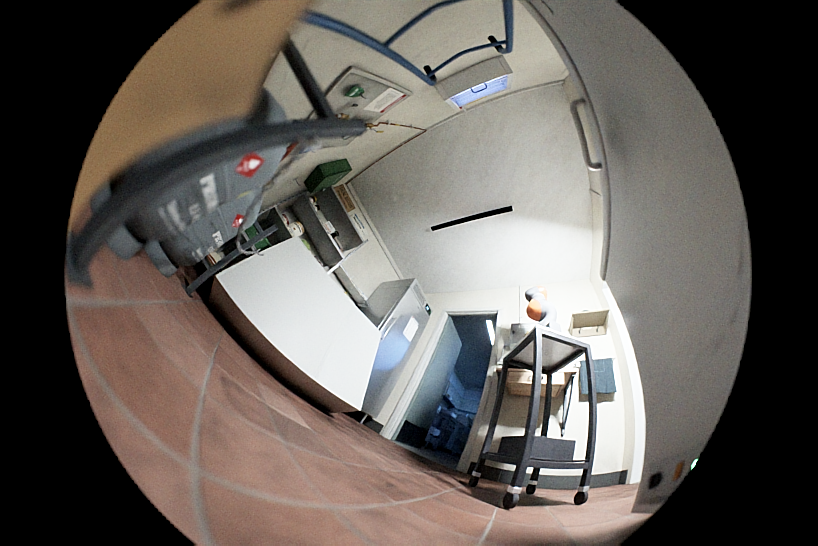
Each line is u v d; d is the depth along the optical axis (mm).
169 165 62
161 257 217
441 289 3265
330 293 1304
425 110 1110
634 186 175
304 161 1020
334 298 1316
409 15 184
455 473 793
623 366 758
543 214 1726
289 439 263
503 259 2347
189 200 162
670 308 104
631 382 576
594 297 1545
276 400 464
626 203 227
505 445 574
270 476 105
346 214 2058
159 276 210
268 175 323
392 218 2784
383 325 1979
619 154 185
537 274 2206
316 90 215
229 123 153
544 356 901
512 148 1470
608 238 370
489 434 703
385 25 214
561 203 1535
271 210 1416
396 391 1962
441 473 682
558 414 933
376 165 2308
